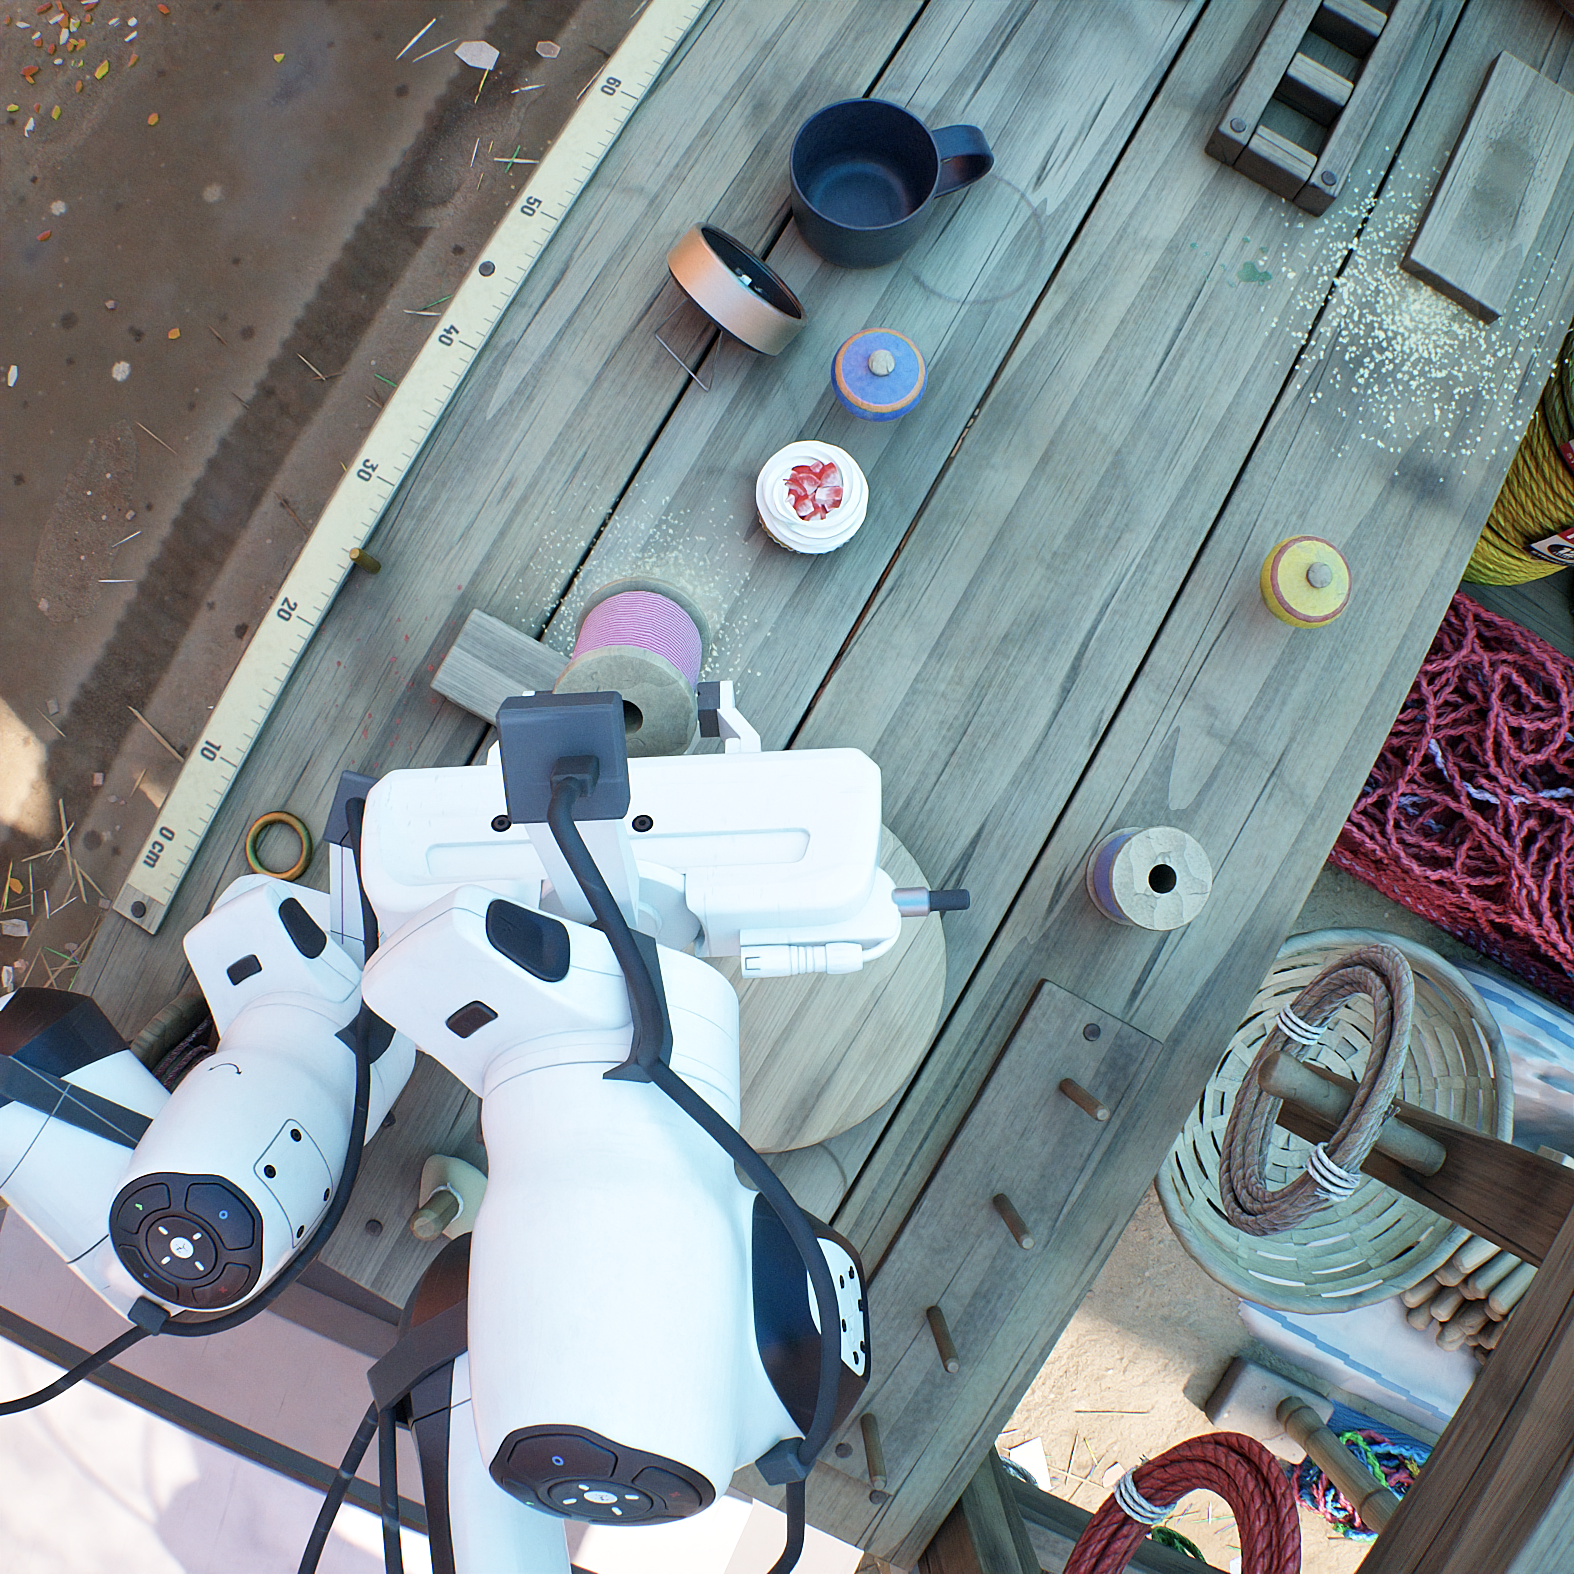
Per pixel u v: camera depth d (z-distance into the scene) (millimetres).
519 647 844
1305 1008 680
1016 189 880
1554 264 880
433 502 871
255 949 667
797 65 882
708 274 788
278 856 863
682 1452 389
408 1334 504
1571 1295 440
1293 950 1182
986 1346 836
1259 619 870
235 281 1686
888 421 874
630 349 874
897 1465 833
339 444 1679
